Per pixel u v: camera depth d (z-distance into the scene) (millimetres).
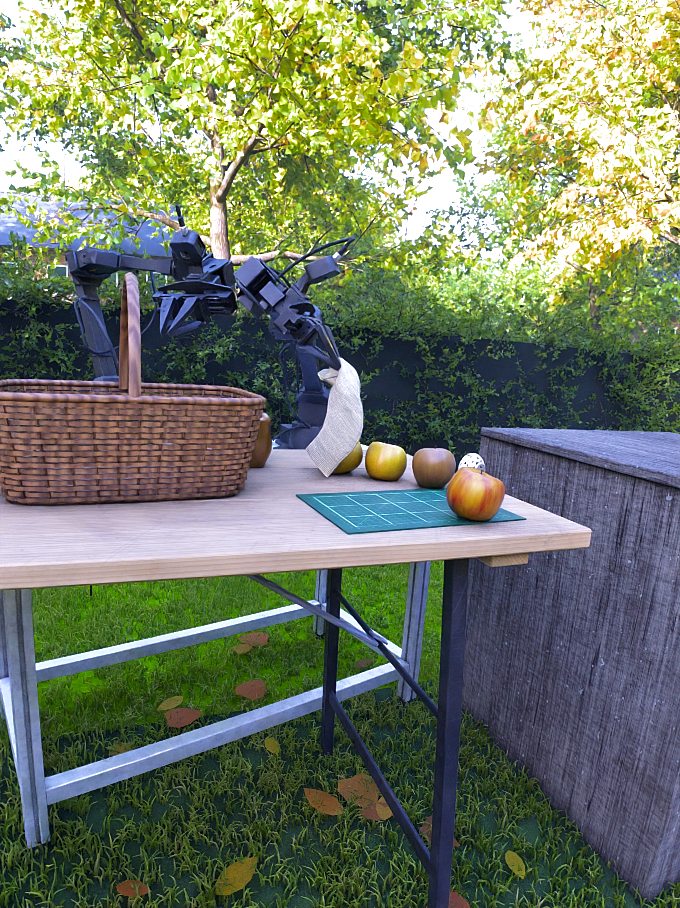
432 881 812
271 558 579
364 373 3882
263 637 1847
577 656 1150
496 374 4650
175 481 722
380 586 2337
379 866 1035
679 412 5238
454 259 17010
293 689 1578
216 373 3851
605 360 4951
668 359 5026
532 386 4785
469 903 964
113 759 1082
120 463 683
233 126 10451
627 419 5074
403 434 4447
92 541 563
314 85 10326
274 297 902
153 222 22770
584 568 1137
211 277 997
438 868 796
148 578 537
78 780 1019
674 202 12646
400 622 2025
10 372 3267
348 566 613
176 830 1083
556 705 1205
